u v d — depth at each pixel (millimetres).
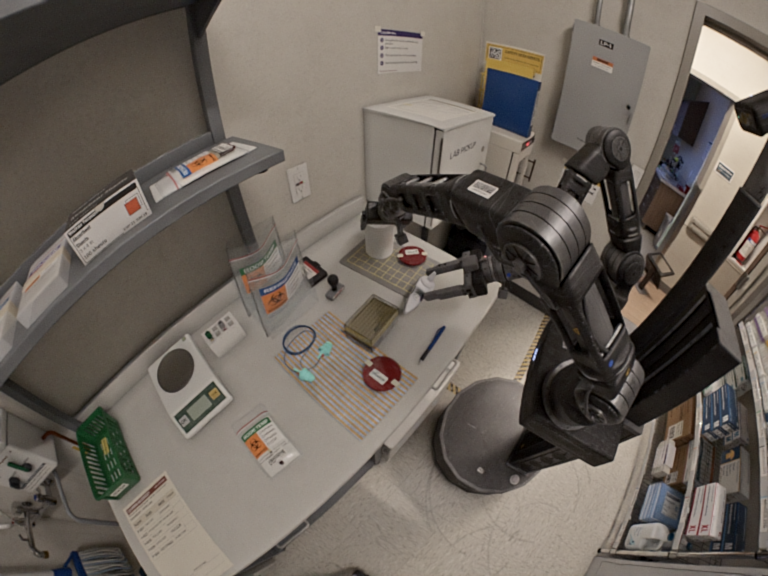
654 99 603
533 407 491
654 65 498
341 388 612
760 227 788
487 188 308
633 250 480
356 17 539
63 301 194
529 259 259
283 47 473
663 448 847
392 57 731
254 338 694
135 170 384
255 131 573
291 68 530
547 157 1227
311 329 707
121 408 505
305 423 554
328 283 752
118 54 211
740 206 147
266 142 616
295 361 654
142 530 301
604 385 283
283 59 497
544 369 543
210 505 397
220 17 314
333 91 670
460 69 1038
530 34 824
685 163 2171
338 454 511
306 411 573
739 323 576
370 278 833
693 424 742
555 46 789
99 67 197
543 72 931
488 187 308
